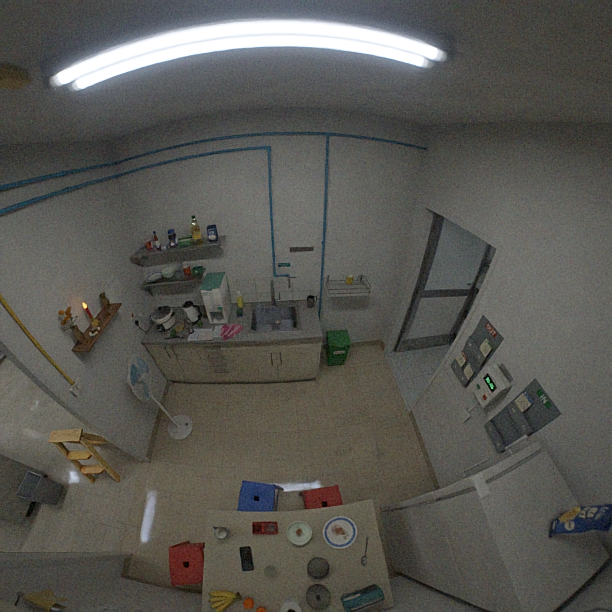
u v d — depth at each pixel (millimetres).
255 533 951
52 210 899
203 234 2039
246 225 2039
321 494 1377
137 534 1170
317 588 665
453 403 1562
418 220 2006
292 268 2373
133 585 750
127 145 1366
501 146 853
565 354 652
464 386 1449
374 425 2254
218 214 1938
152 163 1526
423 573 720
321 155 1688
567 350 642
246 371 2476
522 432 817
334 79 775
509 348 1033
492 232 1112
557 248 674
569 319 637
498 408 1070
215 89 831
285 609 565
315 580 730
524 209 829
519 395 914
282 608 568
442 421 1681
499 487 567
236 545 882
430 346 3114
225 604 582
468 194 1258
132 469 1667
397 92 837
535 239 798
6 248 620
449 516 689
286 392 2640
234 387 2673
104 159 1298
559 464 570
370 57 430
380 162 1735
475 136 1021
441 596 548
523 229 866
